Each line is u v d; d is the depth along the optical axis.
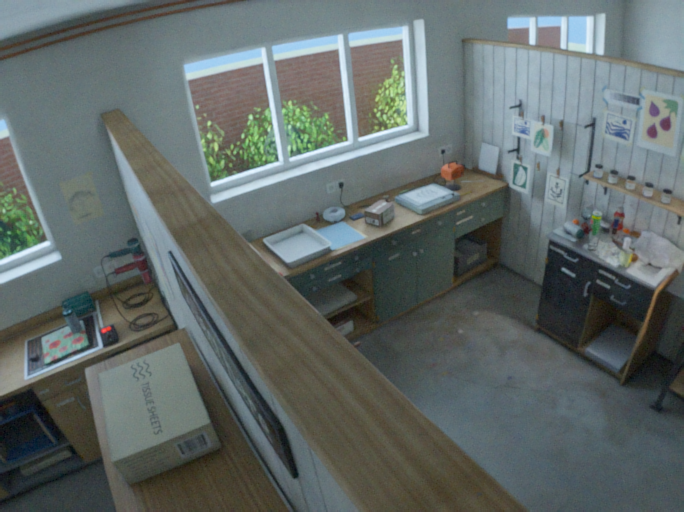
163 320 2.702
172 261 1.174
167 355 1.453
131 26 2.395
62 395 2.447
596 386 2.981
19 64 2.124
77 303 2.777
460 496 0.410
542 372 3.182
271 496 1.115
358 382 0.558
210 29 2.661
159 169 1.371
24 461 2.471
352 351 0.606
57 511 2.459
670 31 4.555
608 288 2.787
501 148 3.887
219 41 2.726
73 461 2.713
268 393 0.685
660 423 2.591
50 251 2.781
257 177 3.435
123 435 1.169
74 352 2.481
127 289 3.066
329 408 0.526
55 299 2.789
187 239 0.935
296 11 2.905
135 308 2.838
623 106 2.738
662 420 2.607
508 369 3.259
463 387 3.171
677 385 2.541
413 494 0.419
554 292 3.233
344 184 3.713
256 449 1.279
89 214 2.715
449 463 0.444
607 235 2.990
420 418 0.500
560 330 3.299
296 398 0.544
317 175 3.551
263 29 2.844
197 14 2.576
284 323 0.671
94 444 2.698
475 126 4.054
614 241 2.911
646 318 2.608
